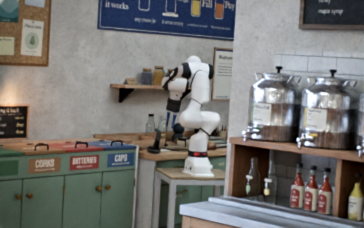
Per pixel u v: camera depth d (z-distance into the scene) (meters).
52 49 5.317
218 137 6.057
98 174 5.066
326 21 3.755
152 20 5.962
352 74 3.669
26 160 4.647
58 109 5.400
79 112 5.536
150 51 5.984
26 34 5.146
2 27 5.010
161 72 5.930
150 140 5.599
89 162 5.001
